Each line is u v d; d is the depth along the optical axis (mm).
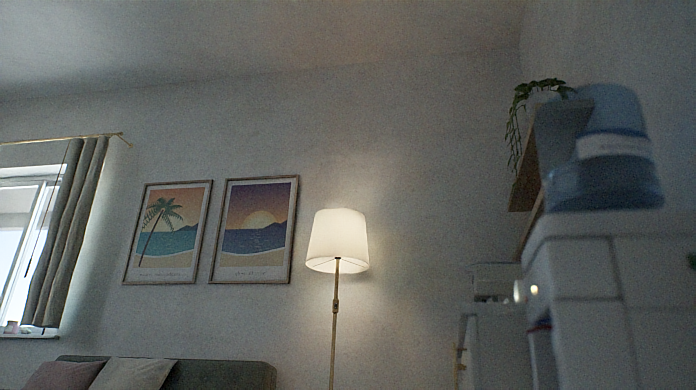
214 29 3100
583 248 828
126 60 3434
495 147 2856
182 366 2491
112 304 2973
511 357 1111
